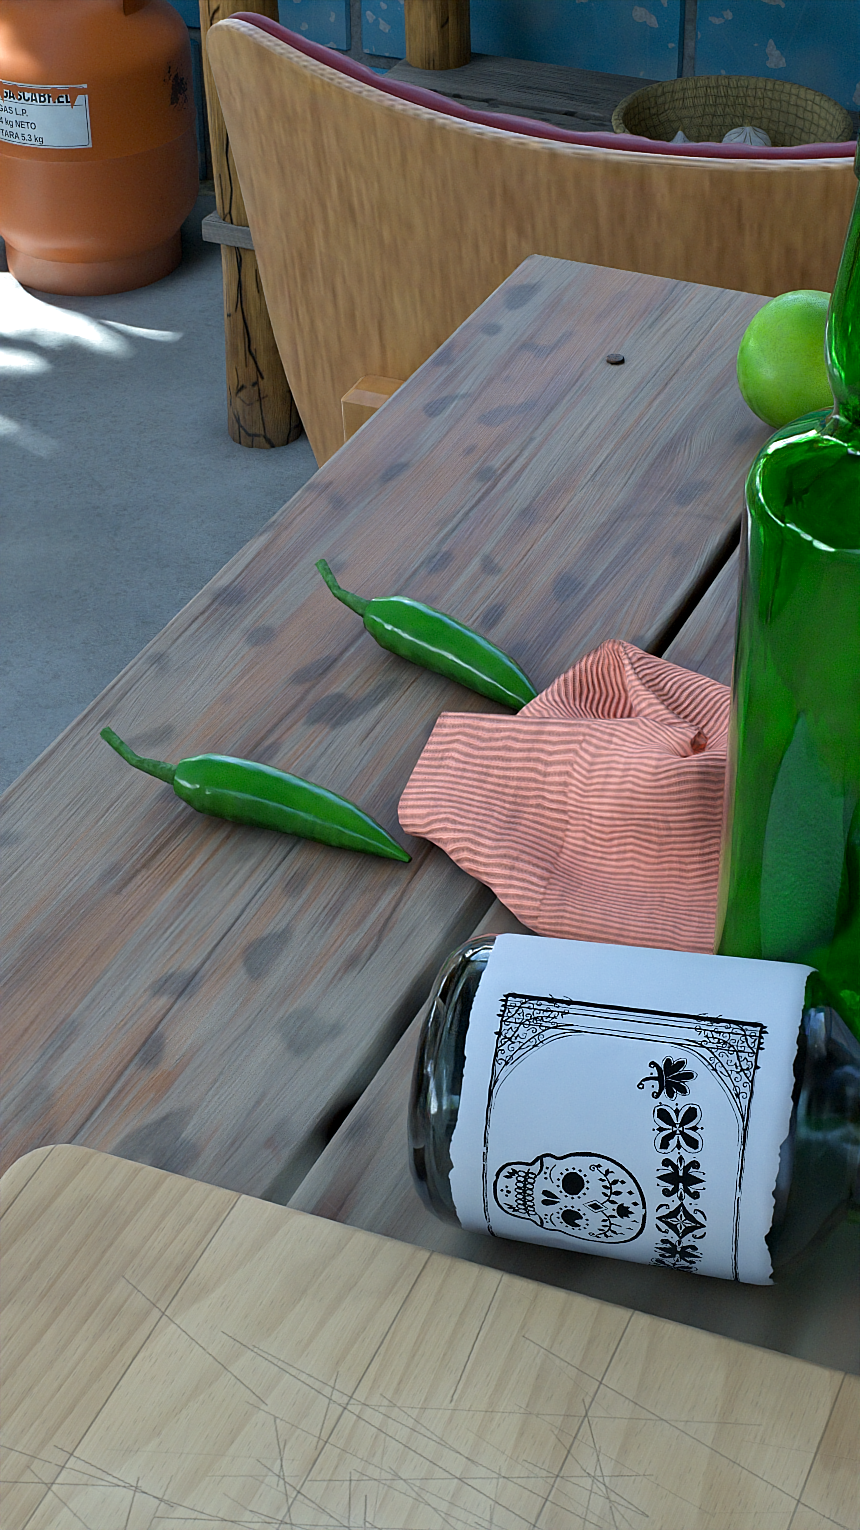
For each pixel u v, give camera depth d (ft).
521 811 2.109
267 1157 1.851
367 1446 1.547
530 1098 1.651
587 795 2.079
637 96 8.246
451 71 9.063
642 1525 1.497
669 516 2.572
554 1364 1.597
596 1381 1.585
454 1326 1.623
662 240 3.481
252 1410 1.570
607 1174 1.643
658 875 2.054
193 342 9.114
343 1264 1.666
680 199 3.414
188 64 9.188
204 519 8.119
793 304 2.626
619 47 9.193
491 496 2.608
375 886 2.101
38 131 8.978
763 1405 1.568
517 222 3.535
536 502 2.597
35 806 2.194
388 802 2.193
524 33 9.319
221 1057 1.937
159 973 2.016
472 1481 1.525
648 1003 1.664
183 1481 1.527
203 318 9.267
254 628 2.415
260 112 3.662
